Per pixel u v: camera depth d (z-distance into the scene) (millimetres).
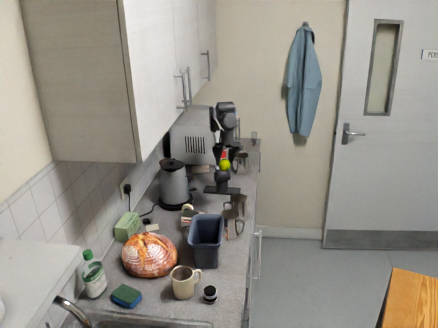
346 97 2316
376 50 2279
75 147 1080
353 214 2714
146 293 1291
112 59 941
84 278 1208
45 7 896
